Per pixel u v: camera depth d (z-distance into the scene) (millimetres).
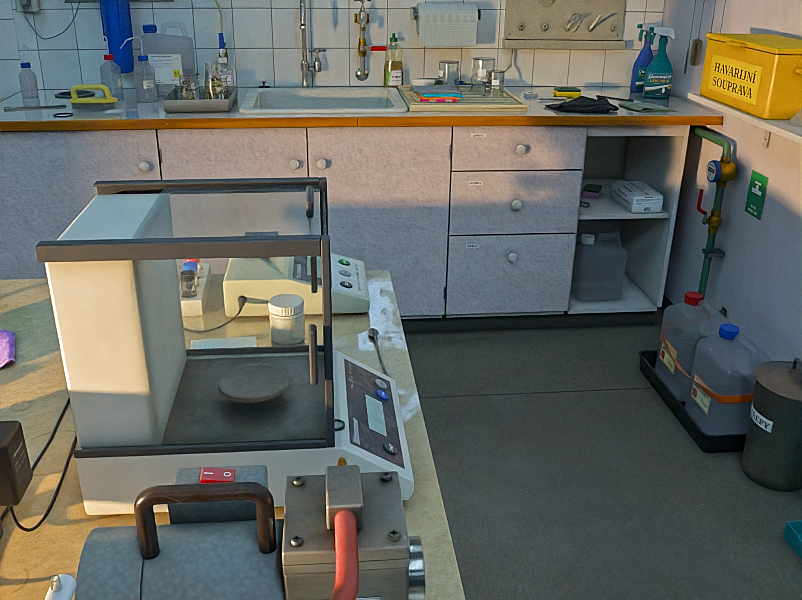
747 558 1935
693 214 3008
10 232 2688
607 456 2330
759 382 2123
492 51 3209
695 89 2957
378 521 600
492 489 2182
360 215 2790
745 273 2643
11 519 833
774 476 2165
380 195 2767
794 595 1820
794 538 1957
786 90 2041
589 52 3249
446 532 828
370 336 1246
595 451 2353
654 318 3220
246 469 678
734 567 1906
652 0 3188
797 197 2334
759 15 2500
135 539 609
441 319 3061
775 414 2100
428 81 2985
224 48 3057
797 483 2165
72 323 746
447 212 2817
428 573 772
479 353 2921
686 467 2283
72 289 732
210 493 574
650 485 2204
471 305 2977
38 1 2947
